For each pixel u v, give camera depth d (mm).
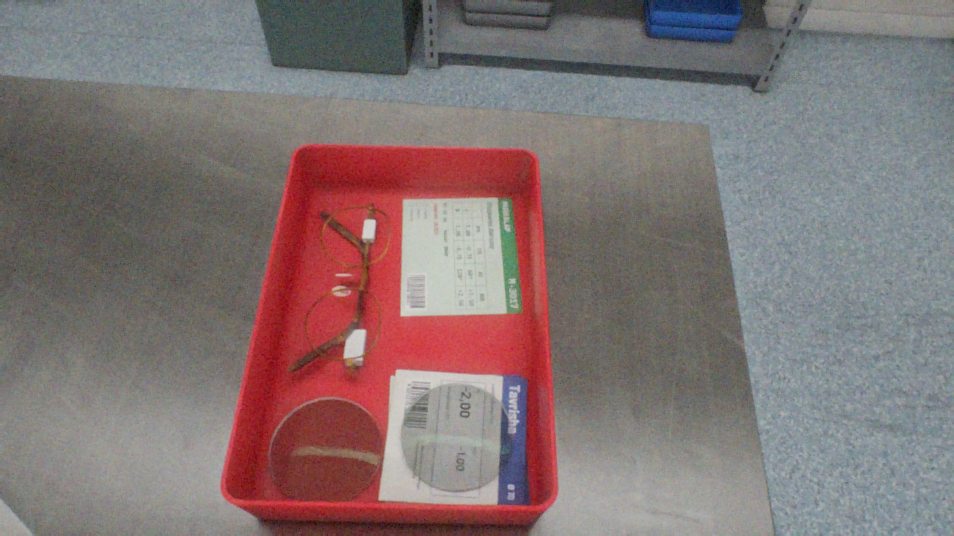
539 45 1866
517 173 479
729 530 366
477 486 366
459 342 423
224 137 526
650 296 451
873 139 1829
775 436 1342
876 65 2009
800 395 1394
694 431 398
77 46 1978
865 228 1651
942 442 1342
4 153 511
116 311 435
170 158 512
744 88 1936
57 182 496
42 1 2097
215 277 452
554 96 1897
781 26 2096
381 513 336
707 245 476
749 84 1947
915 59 2028
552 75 1948
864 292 1544
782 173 1750
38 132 525
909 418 1370
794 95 1924
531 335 422
